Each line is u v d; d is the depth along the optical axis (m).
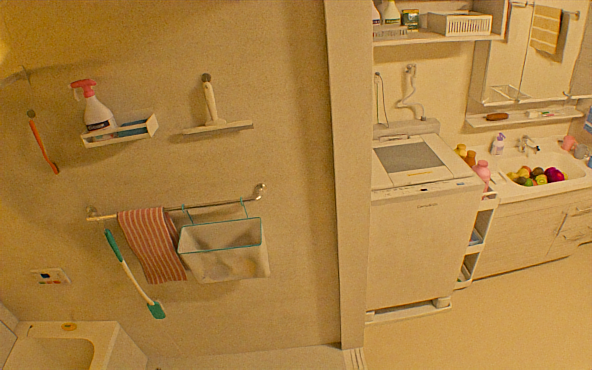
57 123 0.991
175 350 1.818
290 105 1.040
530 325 1.750
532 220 1.775
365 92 0.971
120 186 1.152
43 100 0.941
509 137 2.001
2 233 1.233
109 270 1.396
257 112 1.044
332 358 1.791
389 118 1.865
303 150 1.134
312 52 0.952
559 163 1.914
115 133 0.975
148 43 0.891
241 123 1.030
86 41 0.862
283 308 1.632
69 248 1.306
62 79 0.914
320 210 1.289
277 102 1.031
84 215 1.212
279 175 1.183
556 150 1.945
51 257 1.330
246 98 1.015
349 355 1.793
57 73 0.901
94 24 0.839
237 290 1.524
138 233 1.177
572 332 1.644
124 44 0.883
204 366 1.807
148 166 1.117
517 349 1.643
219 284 1.491
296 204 1.262
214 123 1.023
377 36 1.370
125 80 0.943
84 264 1.366
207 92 0.961
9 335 1.451
